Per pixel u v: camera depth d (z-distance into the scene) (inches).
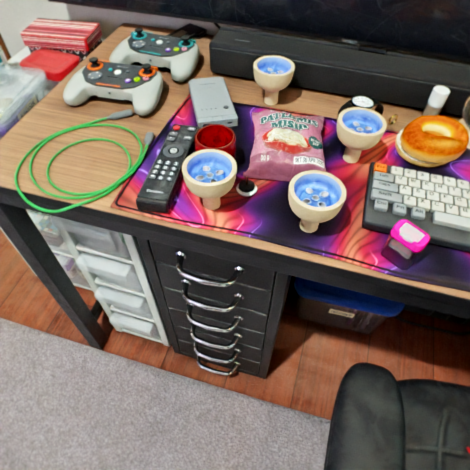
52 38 33.83
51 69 32.47
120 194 22.43
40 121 26.79
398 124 26.95
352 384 17.80
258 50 28.06
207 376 43.89
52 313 48.35
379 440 16.09
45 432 39.80
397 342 46.53
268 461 38.51
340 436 16.40
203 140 23.28
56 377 43.29
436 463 22.52
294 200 18.45
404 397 25.25
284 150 22.23
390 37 28.47
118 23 37.22
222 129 22.94
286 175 22.74
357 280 19.98
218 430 40.22
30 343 45.66
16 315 48.10
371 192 21.63
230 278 26.29
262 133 23.51
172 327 39.32
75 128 26.15
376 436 16.18
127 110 26.89
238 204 22.03
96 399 41.93
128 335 46.75
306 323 47.96
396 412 16.95
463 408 24.59
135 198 22.25
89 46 34.25
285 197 22.41
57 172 23.68
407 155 23.96
